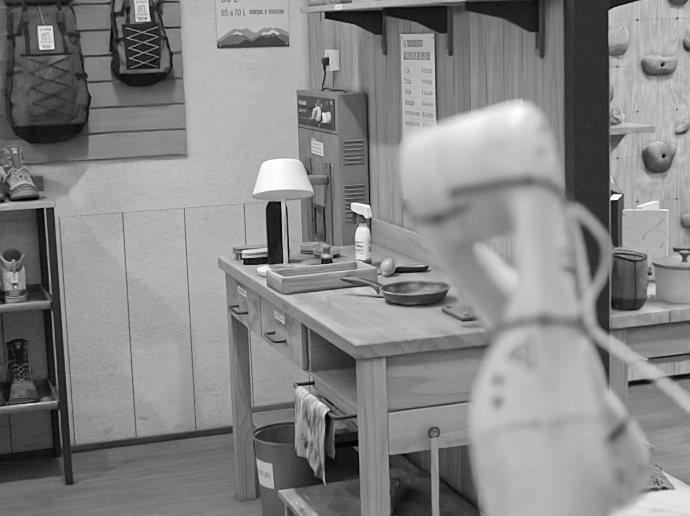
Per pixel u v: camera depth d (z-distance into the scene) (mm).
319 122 5137
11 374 5223
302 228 5484
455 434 3529
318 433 3627
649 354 3705
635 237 4099
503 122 976
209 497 4940
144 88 5393
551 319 933
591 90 3476
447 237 1001
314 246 4761
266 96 5575
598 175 3518
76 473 5261
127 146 5405
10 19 5088
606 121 3502
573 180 3507
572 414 916
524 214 954
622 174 6045
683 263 3770
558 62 3531
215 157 5545
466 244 1022
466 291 1044
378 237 4915
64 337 5456
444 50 4244
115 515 4785
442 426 3514
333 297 3999
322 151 5141
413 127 4535
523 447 909
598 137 3502
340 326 3606
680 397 950
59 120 5104
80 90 5135
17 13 5057
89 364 5504
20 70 5052
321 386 3823
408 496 4350
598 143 3504
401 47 4578
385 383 3446
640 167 6069
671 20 6011
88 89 5325
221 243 5605
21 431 5456
